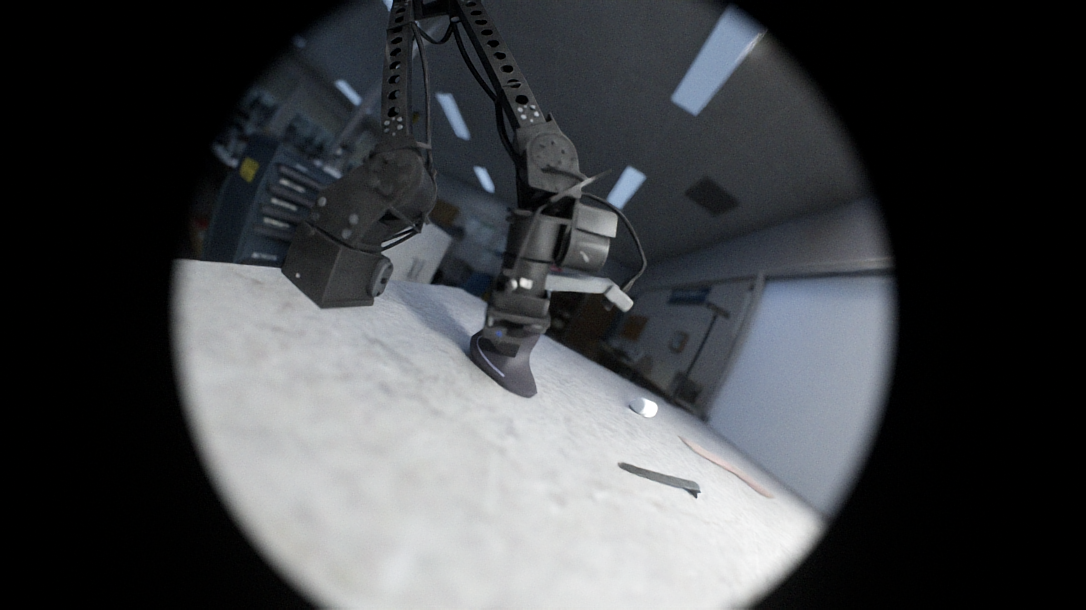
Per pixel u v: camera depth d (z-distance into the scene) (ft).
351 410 0.392
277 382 0.304
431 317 1.305
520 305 0.871
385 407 0.468
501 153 13.516
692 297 10.556
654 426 1.530
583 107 7.011
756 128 3.808
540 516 0.396
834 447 1.087
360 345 0.625
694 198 8.360
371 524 0.217
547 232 0.826
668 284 13.994
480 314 2.223
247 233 1.573
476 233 22.739
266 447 0.194
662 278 15.314
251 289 0.433
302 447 0.245
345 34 4.909
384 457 0.345
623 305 0.930
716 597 0.225
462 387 0.773
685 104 4.515
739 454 1.938
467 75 7.335
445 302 1.878
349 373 0.486
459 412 0.626
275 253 2.100
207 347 0.204
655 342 12.248
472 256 22.844
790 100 2.393
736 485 0.977
